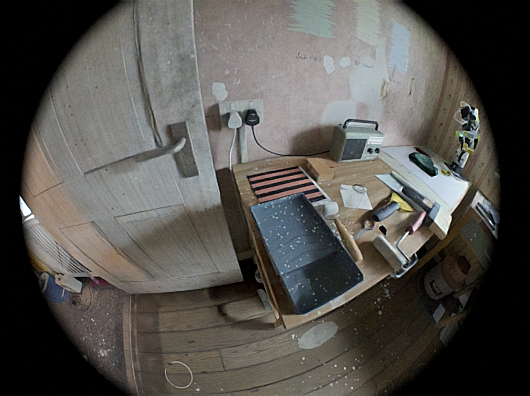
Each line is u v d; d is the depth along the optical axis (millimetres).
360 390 402
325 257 330
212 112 494
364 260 325
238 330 788
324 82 516
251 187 529
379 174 582
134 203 427
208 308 886
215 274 866
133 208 437
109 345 528
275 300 280
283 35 373
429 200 462
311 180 551
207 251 693
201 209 518
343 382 477
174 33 196
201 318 831
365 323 744
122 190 385
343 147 581
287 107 555
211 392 470
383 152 752
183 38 210
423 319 622
